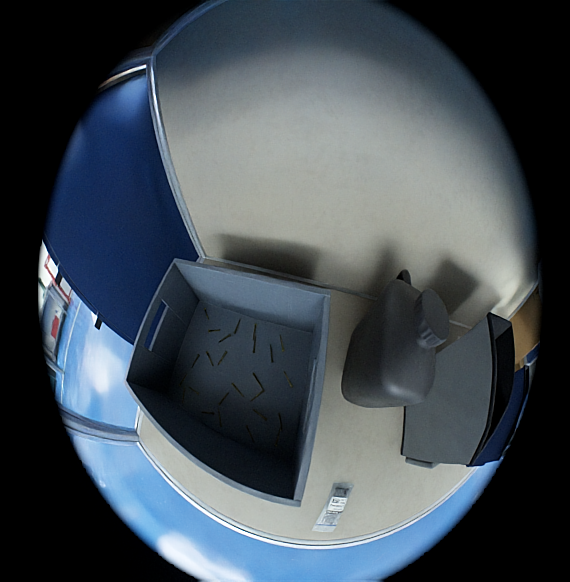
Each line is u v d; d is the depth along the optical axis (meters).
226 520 0.117
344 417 0.284
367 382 0.198
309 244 0.386
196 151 0.243
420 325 0.141
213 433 0.227
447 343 0.343
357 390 0.231
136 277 0.317
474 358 0.097
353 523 0.113
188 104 0.150
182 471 0.171
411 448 0.176
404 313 0.183
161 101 0.116
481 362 0.077
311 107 0.163
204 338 0.361
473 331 0.112
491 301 0.202
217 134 0.215
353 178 0.236
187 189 0.328
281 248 0.422
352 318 0.416
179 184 0.316
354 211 0.285
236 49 0.077
